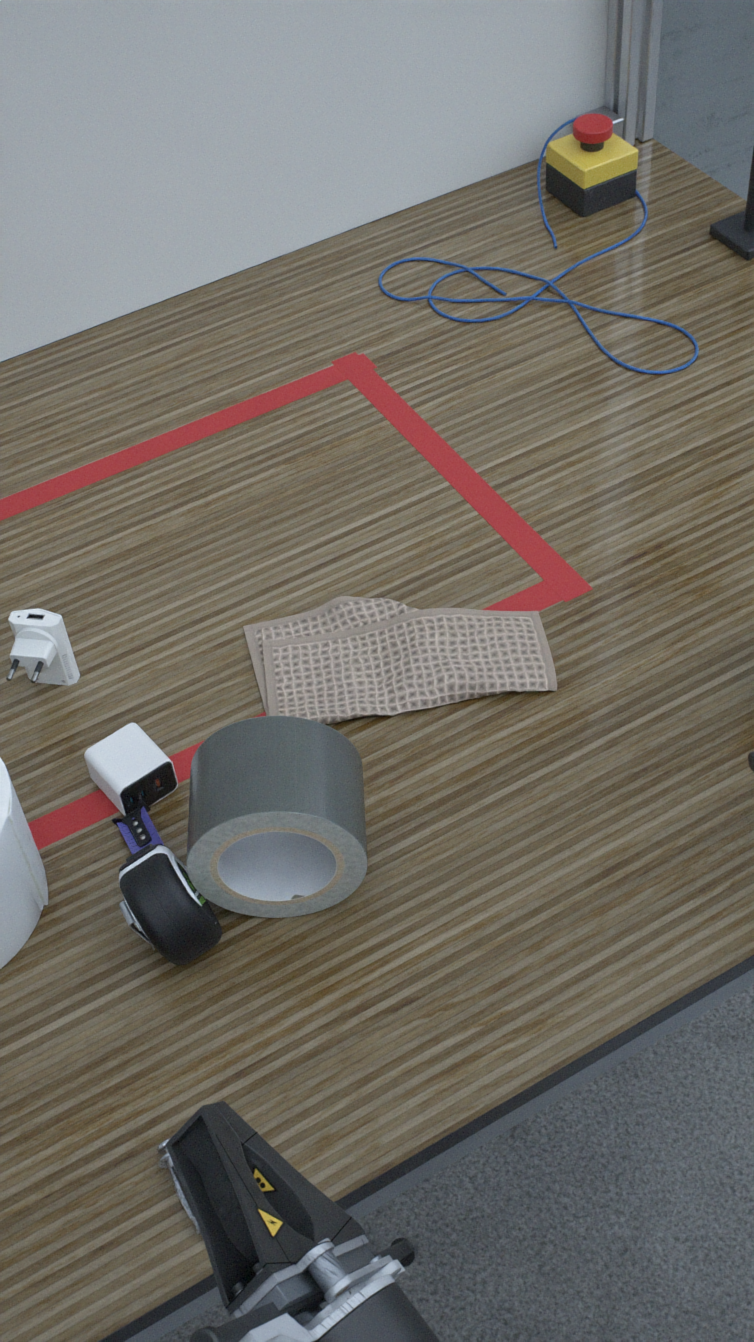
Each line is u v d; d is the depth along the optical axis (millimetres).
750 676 1152
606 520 1276
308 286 1532
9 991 1013
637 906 1024
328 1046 971
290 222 1551
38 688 1193
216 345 1477
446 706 1153
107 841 1090
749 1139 1758
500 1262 1684
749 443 1329
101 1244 895
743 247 1507
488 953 1008
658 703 1141
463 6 1495
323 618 1218
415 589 1237
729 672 1156
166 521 1312
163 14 1344
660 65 1888
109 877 1069
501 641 1175
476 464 1335
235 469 1352
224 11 1372
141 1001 1001
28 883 1023
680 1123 1777
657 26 1581
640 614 1202
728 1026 1855
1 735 1163
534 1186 1739
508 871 1050
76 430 1404
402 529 1286
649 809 1077
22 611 1156
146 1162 927
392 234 1585
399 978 1000
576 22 1576
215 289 1540
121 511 1325
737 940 1002
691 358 1414
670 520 1271
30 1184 923
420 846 1069
